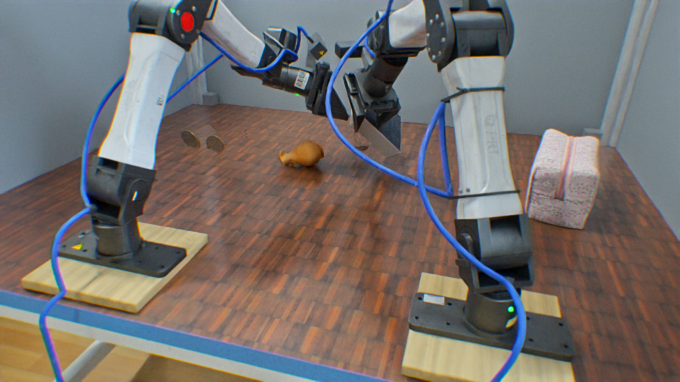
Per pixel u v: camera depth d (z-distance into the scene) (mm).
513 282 570
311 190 1012
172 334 633
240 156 1178
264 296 693
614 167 1155
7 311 733
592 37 1222
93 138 1192
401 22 758
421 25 689
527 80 1307
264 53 929
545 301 668
